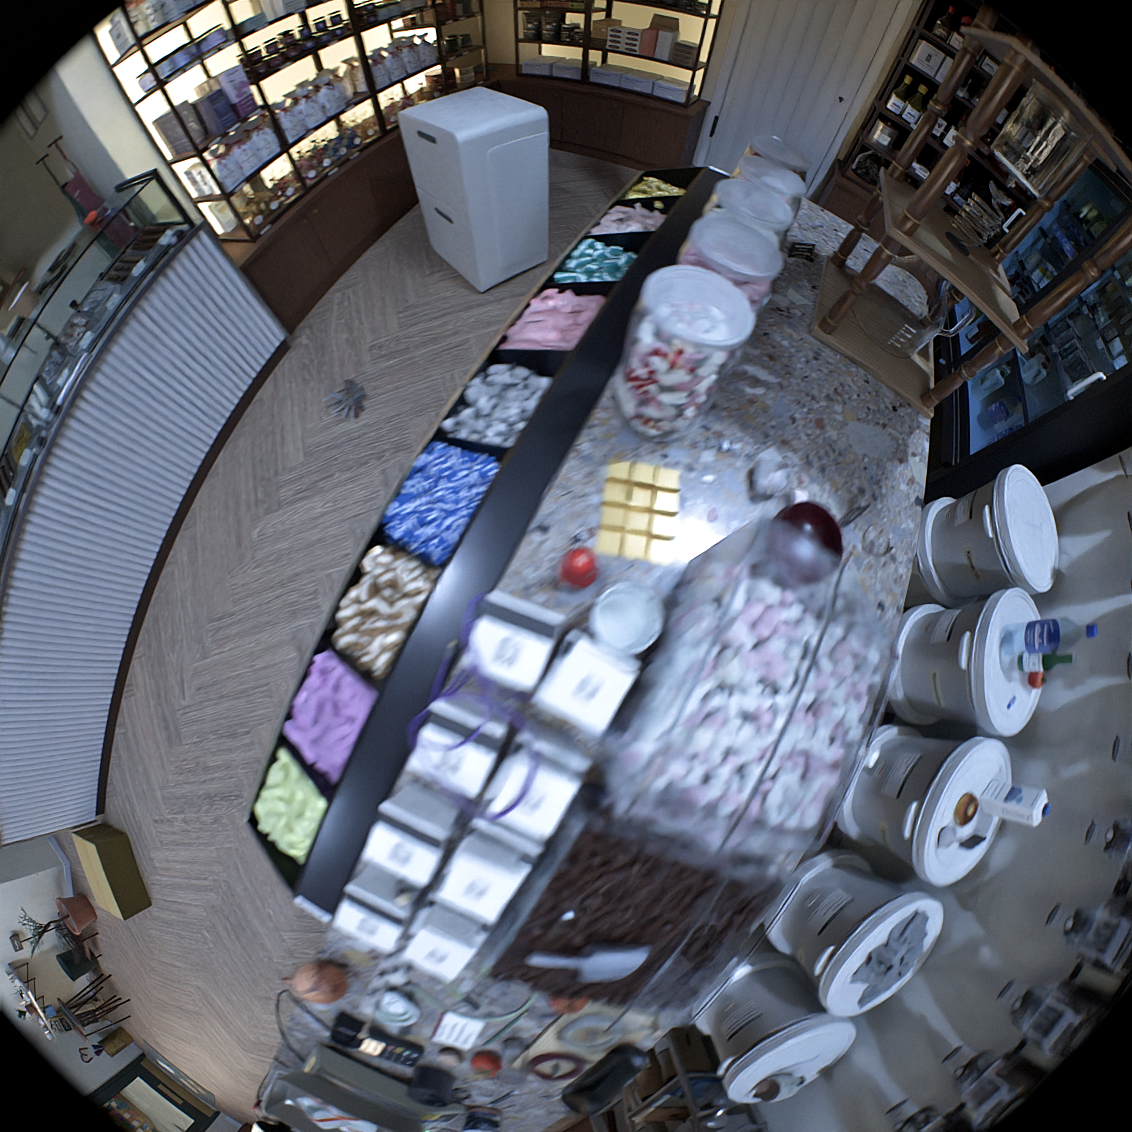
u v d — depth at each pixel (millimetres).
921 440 664
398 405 1680
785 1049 542
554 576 605
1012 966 281
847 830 1017
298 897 510
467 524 630
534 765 405
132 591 1359
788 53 926
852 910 742
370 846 444
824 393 671
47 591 868
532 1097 415
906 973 540
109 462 1031
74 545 975
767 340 687
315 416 1672
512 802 401
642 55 1194
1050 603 796
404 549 676
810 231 767
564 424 654
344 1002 460
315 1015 444
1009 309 377
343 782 554
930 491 1519
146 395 1080
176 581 1534
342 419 1669
